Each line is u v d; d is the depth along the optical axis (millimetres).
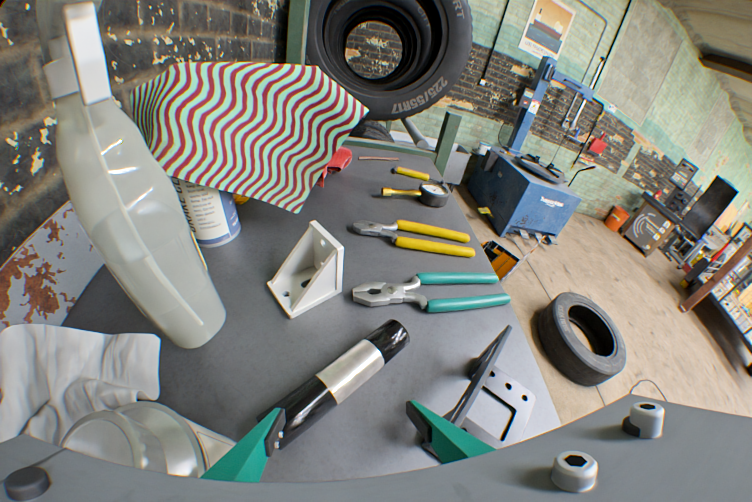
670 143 2479
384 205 392
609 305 1894
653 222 2855
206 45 310
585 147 2629
